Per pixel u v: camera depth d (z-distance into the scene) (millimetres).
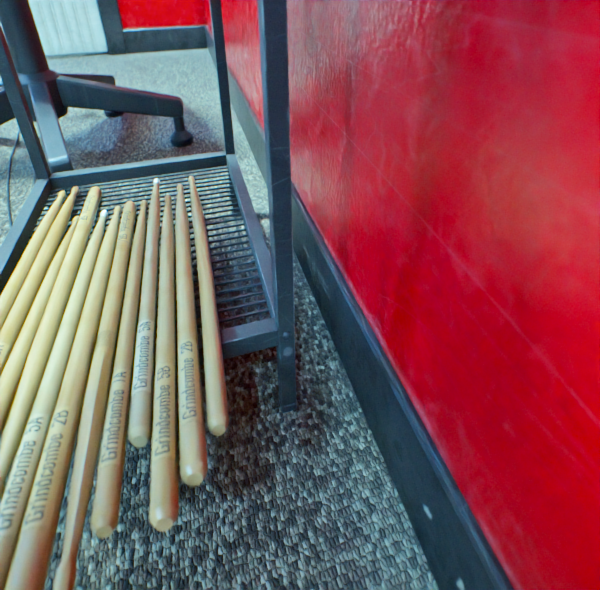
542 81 147
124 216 453
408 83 235
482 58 174
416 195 244
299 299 503
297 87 467
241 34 818
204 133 953
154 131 965
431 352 254
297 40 440
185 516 311
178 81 1327
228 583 278
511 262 175
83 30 1600
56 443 226
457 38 188
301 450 352
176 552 293
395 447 315
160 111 849
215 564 287
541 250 158
